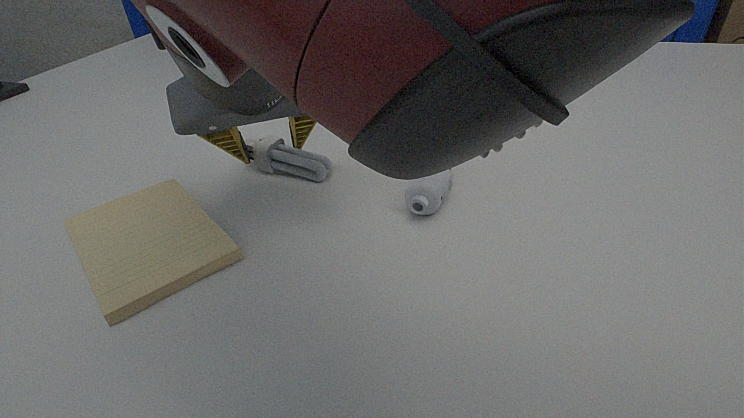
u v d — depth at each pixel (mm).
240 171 462
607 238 342
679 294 292
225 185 440
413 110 122
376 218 380
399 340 275
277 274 330
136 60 835
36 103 669
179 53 223
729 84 579
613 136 479
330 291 312
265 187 433
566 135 487
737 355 253
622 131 487
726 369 246
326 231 369
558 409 233
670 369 248
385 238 357
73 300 319
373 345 273
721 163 422
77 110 635
